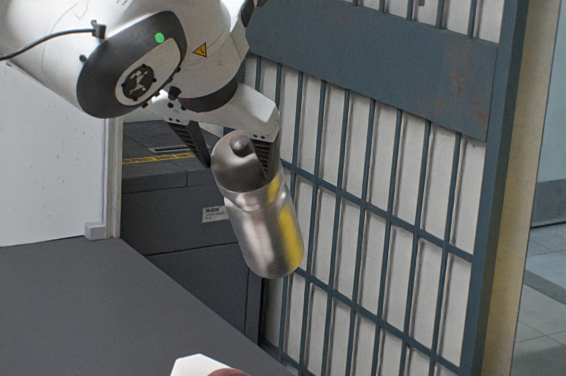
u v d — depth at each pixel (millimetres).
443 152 2327
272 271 1397
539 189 4739
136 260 2110
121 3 973
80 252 2129
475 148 2246
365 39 2429
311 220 2689
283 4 2678
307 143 2737
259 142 1196
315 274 2764
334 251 2628
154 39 984
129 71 980
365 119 2535
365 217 2572
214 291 2677
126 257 2121
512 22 2062
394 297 2512
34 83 2077
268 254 1368
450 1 2264
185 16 1016
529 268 4354
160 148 2693
